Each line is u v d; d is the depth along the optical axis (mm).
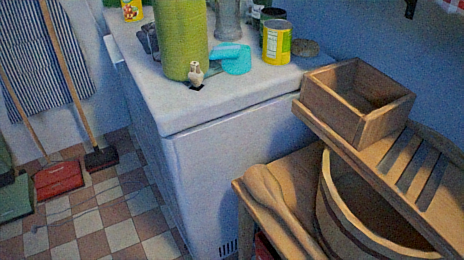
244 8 986
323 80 627
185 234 999
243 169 845
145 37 866
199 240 968
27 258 1140
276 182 675
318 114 599
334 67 621
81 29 1287
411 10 615
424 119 691
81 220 1329
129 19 1021
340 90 684
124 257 1194
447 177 482
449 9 331
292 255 599
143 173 1573
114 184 1511
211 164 759
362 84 663
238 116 705
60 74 1316
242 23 981
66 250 1197
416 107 703
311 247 572
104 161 1556
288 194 725
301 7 978
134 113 1183
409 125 589
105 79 1509
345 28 837
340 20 843
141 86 693
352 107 510
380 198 676
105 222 1329
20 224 1279
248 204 706
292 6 1018
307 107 625
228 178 834
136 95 851
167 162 704
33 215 1329
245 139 769
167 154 679
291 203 704
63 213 1353
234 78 708
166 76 721
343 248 511
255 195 674
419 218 413
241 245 986
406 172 497
